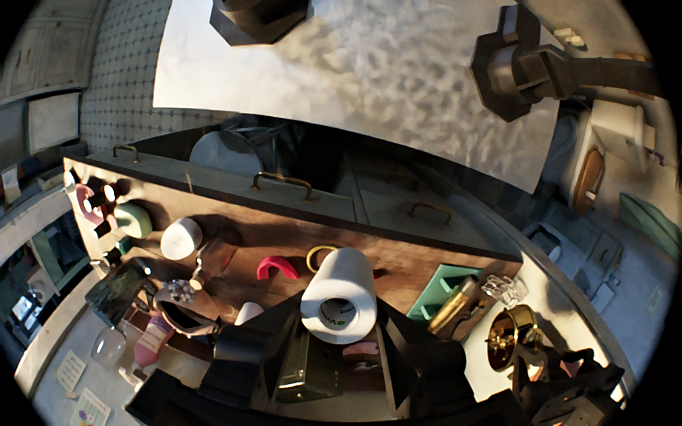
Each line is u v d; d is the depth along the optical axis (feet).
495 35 0.854
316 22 0.969
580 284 2.429
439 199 2.042
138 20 2.128
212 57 1.048
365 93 1.158
